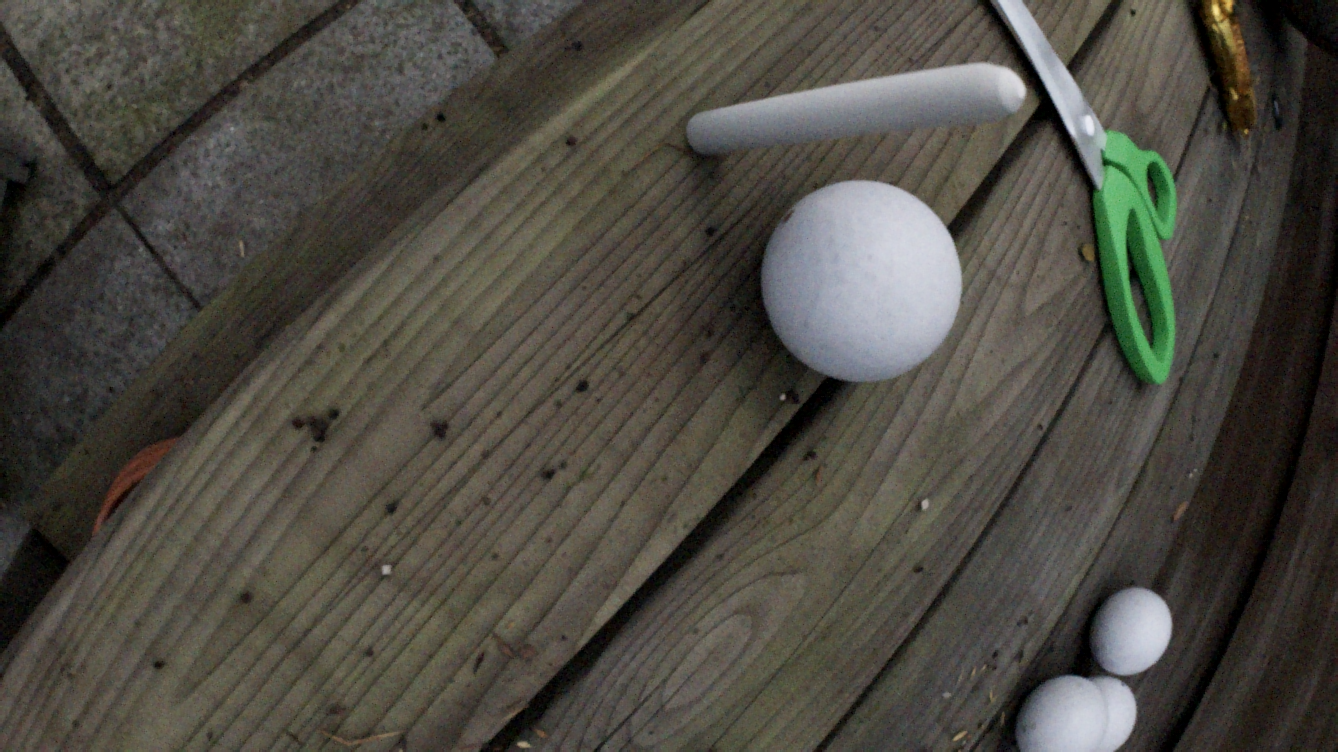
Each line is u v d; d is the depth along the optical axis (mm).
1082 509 279
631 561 166
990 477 235
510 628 152
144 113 700
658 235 159
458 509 144
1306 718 260
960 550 232
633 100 152
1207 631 352
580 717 164
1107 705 255
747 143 145
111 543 110
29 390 665
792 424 193
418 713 144
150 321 740
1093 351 271
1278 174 448
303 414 127
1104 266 256
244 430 121
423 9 854
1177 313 317
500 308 143
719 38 160
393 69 848
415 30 854
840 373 154
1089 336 262
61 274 674
